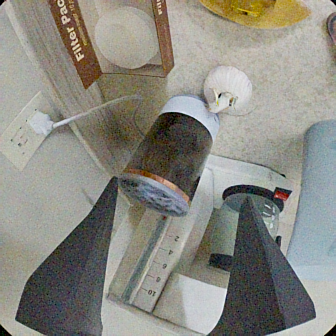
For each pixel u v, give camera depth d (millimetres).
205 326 212
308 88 188
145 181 214
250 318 73
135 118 391
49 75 238
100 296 93
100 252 86
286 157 301
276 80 205
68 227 406
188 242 321
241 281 94
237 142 329
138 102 337
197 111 269
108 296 261
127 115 393
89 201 462
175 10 182
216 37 195
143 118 381
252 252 91
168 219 309
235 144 335
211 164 364
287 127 253
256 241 90
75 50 207
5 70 190
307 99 201
